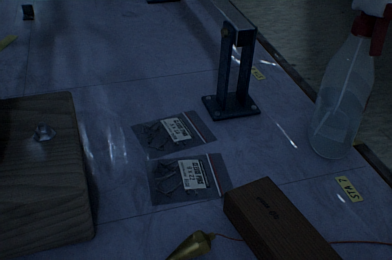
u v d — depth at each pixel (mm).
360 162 649
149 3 1086
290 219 505
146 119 709
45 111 556
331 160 650
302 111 747
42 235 479
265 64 871
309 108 755
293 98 778
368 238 538
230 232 535
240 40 631
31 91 758
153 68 839
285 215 509
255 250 503
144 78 809
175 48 908
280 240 481
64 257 497
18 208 440
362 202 585
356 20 541
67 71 816
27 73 804
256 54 903
